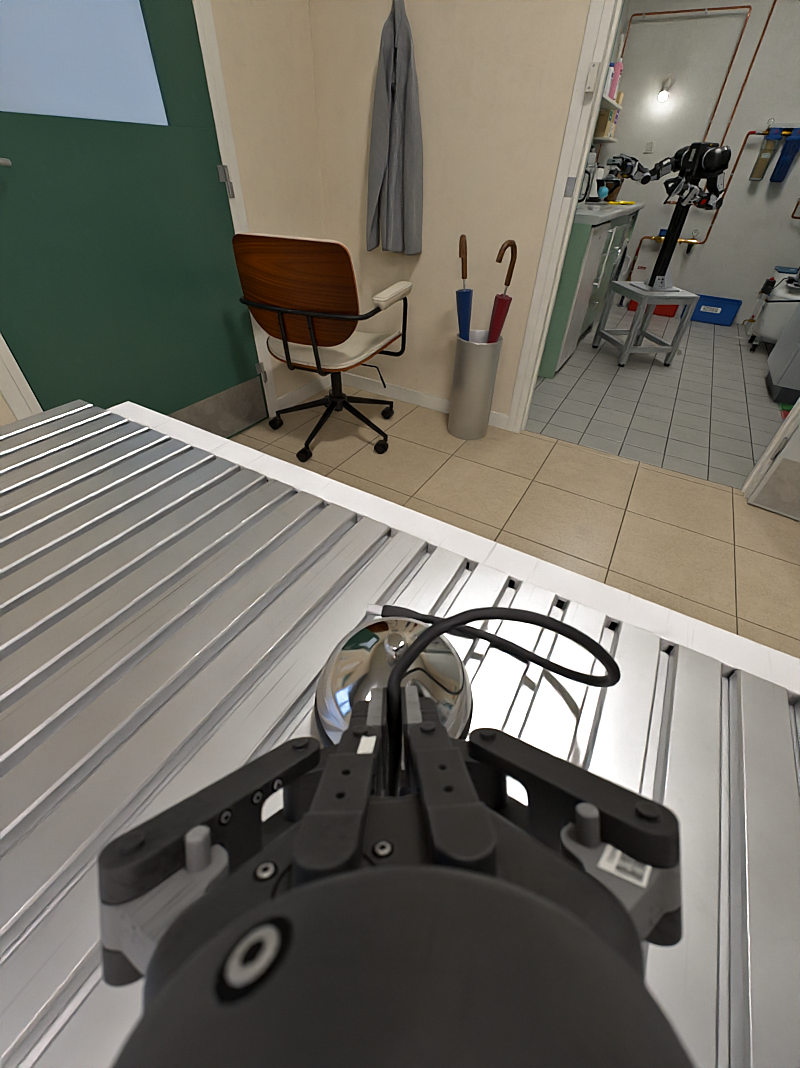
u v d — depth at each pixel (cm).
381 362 245.1
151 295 155.4
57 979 15.3
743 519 175.4
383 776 14.4
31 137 114.5
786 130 335.7
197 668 25.9
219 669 24.9
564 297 256.4
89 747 21.4
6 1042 14.1
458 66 157.2
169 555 31.8
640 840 9.0
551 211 166.4
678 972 16.0
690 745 22.5
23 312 125.8
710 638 28.1
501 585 30.7
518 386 211.4
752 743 22.7
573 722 23.2
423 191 186.0
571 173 157.1
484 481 190.1
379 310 161.8
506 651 26.5
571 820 10.3
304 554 32.4
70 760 20.9
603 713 23.7
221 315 182.7
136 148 135.8
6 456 41.3
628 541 162.4
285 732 23.5
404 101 167.8
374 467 195.7
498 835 9.2
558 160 157.8
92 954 15.9
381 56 158.0
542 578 31.8
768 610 138.6
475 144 167.6
